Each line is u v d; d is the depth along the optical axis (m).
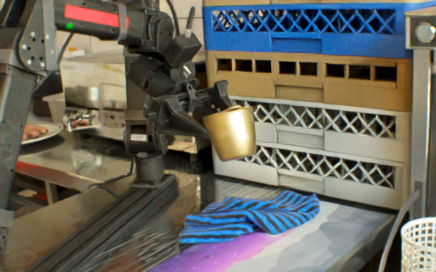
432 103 0.915
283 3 1.109
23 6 0.774
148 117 0.841
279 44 1.141
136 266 0.929
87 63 1.608
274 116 1.338
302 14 1.082
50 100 1.906
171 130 0.863
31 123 1.927
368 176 1.084
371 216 1.055
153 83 0.903
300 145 1.173
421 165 0.957
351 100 1.064
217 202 1.129
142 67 0.920
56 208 1.202
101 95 1.603
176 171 1.394
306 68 1.513
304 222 1.027
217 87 0.908
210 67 1.262
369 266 1.767
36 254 0.990
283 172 1.211
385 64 1.001
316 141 1.148
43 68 0.732
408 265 0.835
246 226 0.999
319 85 1.100
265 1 1.127
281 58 1.139
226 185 1.276
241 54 1.199
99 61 1.605
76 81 1.663
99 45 2.315
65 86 1.705
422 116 0.933
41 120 2.067
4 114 0.710
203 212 1.050
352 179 1.222
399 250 1.681
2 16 0.749
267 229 0.993
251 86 1.205
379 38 0.994
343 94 1.071
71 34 0.860
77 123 1.713
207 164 1.431
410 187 0.982
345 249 0.935
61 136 1.811
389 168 1.255
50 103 1.942
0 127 0.708
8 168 0.723
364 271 1.784
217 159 1.322
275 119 1.321
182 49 0.843
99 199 1.240
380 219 1.039
